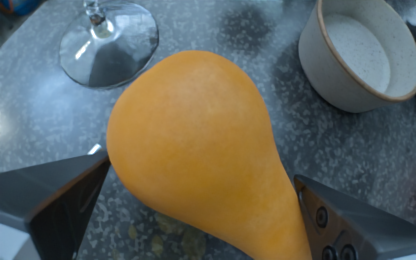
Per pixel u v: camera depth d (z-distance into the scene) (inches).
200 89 2.61
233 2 6.29
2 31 42.14
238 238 3.28
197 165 2.55
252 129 2.87
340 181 5.27
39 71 5.09
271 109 5.53
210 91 2.64
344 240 2.41
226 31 5.97
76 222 2.49
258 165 2.95
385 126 5.87
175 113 2.47
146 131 2.48
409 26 7.38
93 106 5.04
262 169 3.02
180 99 2.52
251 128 2.85
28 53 5.18
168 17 5.89
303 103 5.69
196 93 2.57
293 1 6.62
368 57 5.66
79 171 2.71
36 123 4.76
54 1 5.69
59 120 4.86
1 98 4.77
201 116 2.52
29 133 4.68
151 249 4.42
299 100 5.69
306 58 5.42
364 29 5.87
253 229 3.18
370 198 5.25
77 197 2.52
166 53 5.60
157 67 2.94
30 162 4.52
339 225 2.54
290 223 3.41
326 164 5.34
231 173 2.71
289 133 5.43
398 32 5.16
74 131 4.84
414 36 7.27
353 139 5.61
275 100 5.61
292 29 6.28
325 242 2.75
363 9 5.50
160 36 5.71
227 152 2.62
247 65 5.77
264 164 3.06
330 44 4.29
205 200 2.76
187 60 2.89
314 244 3.00
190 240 4.57
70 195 2.33
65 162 2.90
